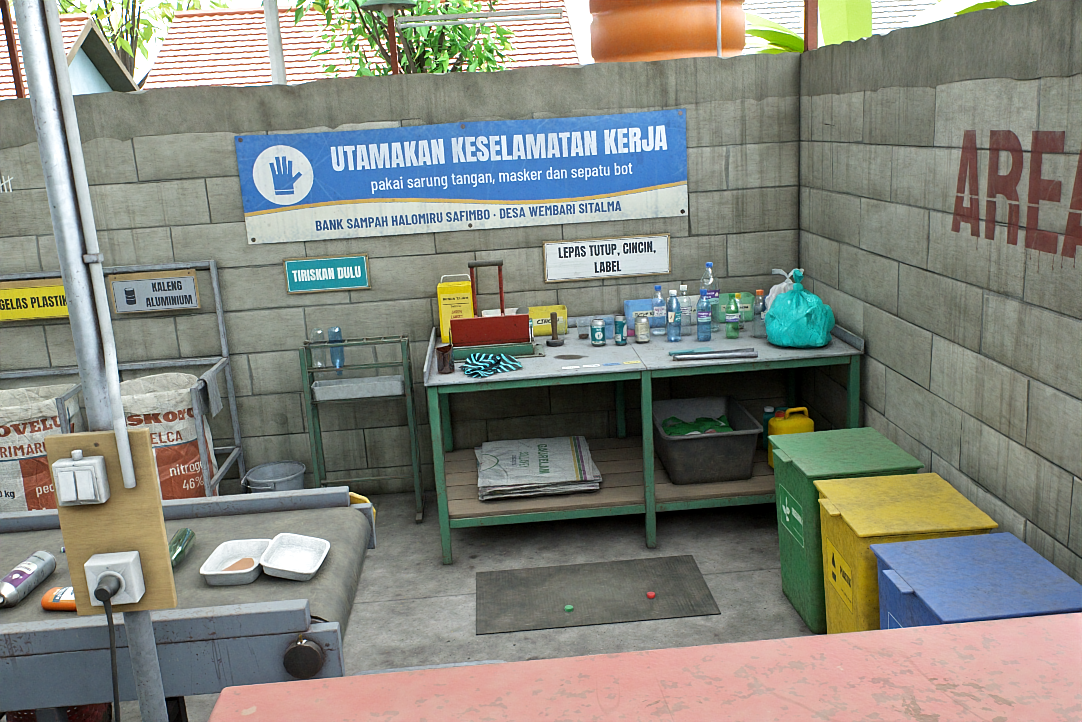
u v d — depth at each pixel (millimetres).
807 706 377
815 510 3221
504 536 4319
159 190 4482
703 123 4567
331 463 4849
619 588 3768
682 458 4153
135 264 4557
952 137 3130
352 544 2442
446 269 4653
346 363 4732
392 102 4454
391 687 407
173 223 4521
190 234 4539
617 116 4523
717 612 3543
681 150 4581
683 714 377
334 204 4538
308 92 4419
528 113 4503
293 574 2197
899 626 2529
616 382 4783
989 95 2886
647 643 3374
